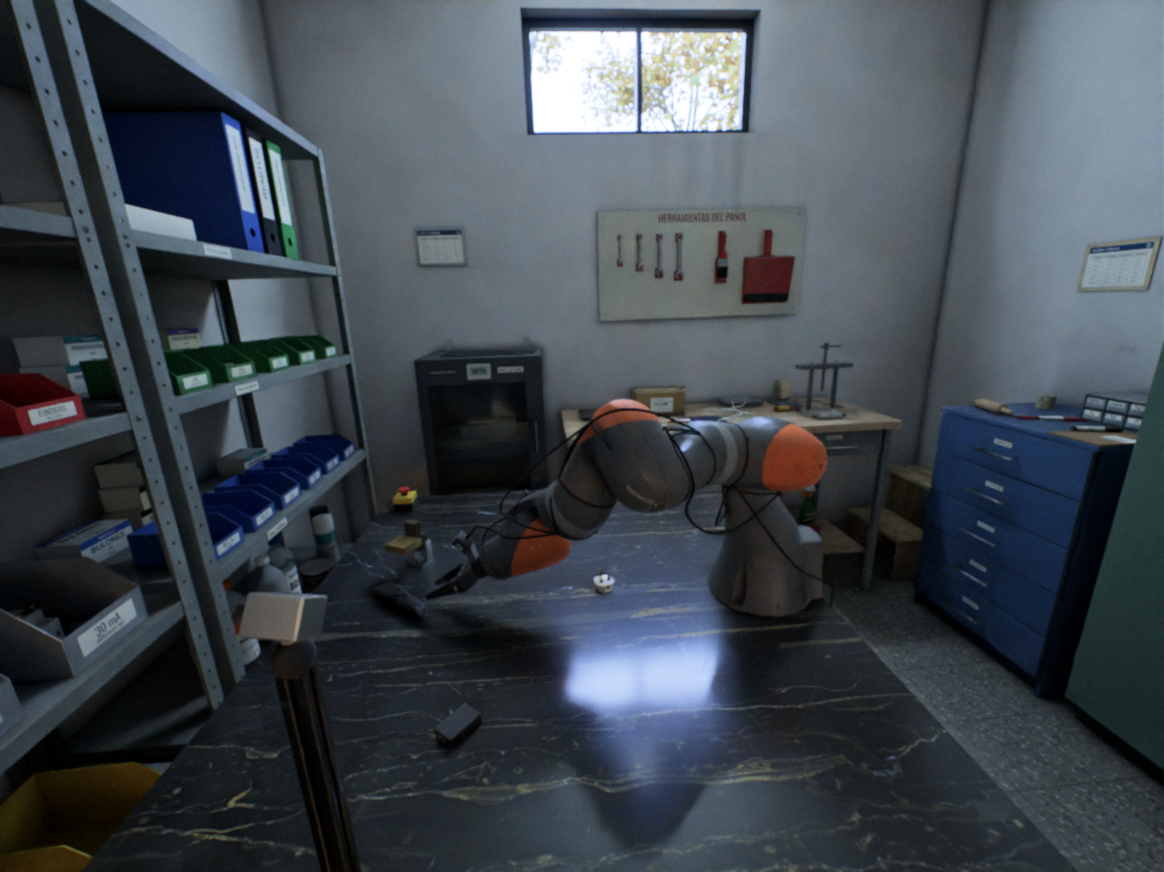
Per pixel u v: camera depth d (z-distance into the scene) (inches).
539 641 42.75
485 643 42.74
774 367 106.47
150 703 47.51
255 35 80.48
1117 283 73.17
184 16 63.89
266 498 50.34
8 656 27.96
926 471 106.40
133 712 46.50
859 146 96.09
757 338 104.49
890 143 96.41
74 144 30.70
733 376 106.26
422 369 82.80
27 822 34.28
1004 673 74.84
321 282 94.68
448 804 28.97
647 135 92.56
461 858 26.10
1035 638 69.19
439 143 90.12
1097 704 62.05
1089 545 63.76
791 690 36.49
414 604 46.83
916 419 112.45
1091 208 76.26
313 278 94.37
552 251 96.59
